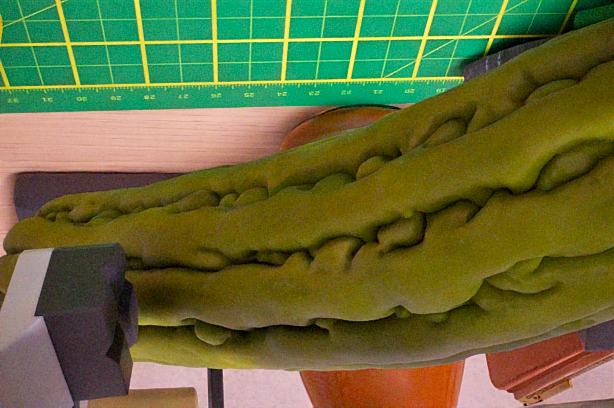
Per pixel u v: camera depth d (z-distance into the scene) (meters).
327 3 0.320
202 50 0.337
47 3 0.308
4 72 0.338
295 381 0.592
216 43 0.334
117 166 0.407
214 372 0.443
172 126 0.384
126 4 0.312
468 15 0.333
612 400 0.098
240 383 0.586
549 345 0.463
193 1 0.313
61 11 0.312
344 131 0.364
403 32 0.338
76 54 0.332
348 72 0.357
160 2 0.312
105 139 0.388
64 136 0.383
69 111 0.363
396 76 0.362
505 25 0.340
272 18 0.325
